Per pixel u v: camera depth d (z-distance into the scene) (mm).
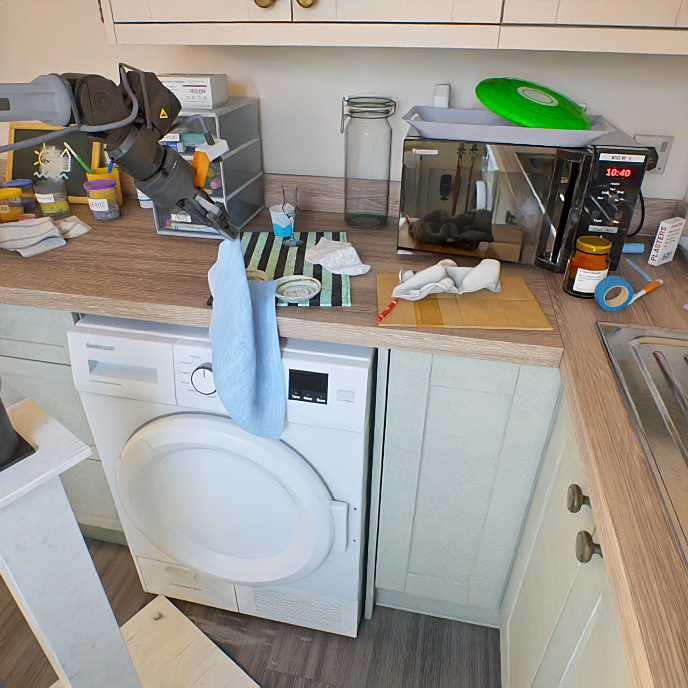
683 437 684
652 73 1145
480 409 984
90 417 1118
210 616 1411
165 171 723
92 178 1414
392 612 1424
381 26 916
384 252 1199
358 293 1022
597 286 962
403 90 1271
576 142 956
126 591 1471
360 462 1017
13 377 1212
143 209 1462
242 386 896
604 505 584
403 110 1294
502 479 1051
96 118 617
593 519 675
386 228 1334
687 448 667
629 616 481
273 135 1393
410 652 1332
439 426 1025
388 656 1324
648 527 554
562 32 865
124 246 1227
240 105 1224
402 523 1179
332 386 949
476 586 1238
